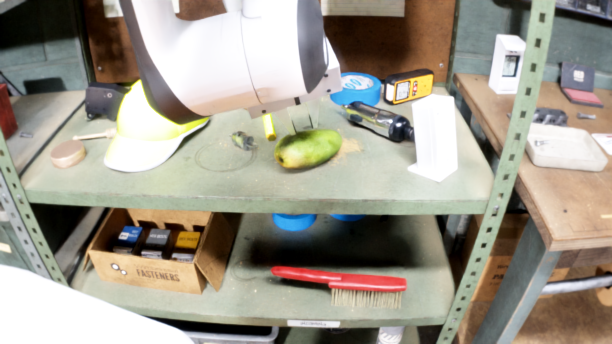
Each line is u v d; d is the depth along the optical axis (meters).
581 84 0.941
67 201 0.716
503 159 0.624
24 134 0.866
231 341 1.042
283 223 1.086
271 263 1.001
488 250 0.737
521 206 1.275
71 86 1.088
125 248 0.956
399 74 0.930
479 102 0.882
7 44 1.006
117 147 0.767
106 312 0.081
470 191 0.692
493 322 0.787
